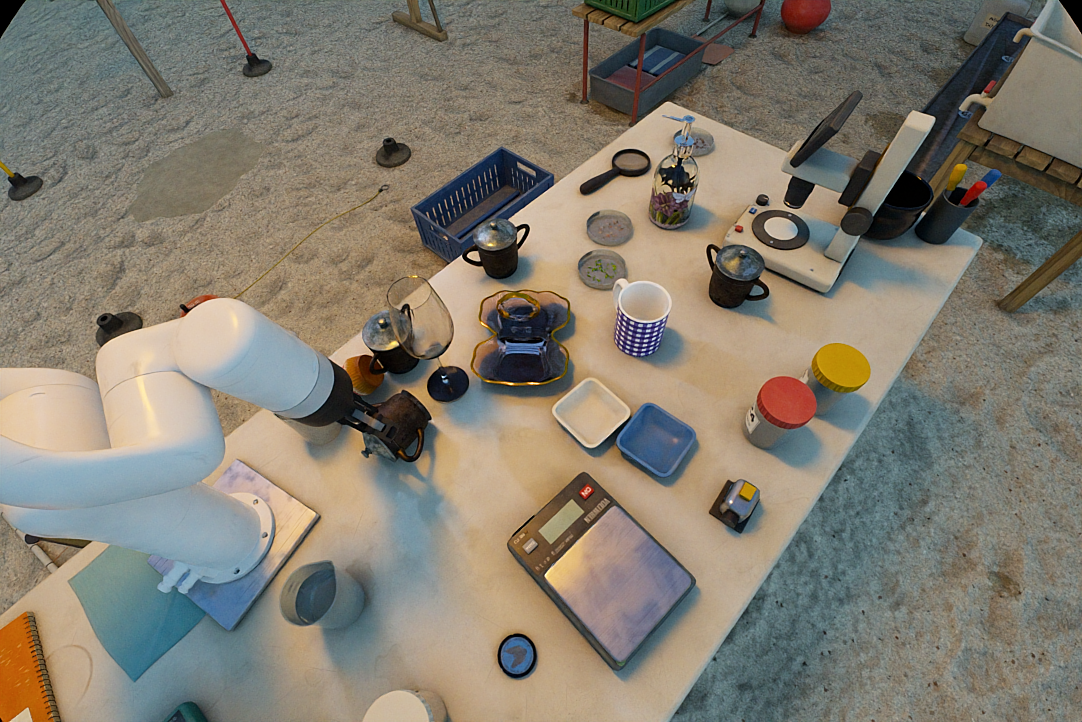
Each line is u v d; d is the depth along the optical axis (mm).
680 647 585
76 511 415
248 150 2438
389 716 482
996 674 1147
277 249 2054
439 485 708
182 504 528
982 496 1367
